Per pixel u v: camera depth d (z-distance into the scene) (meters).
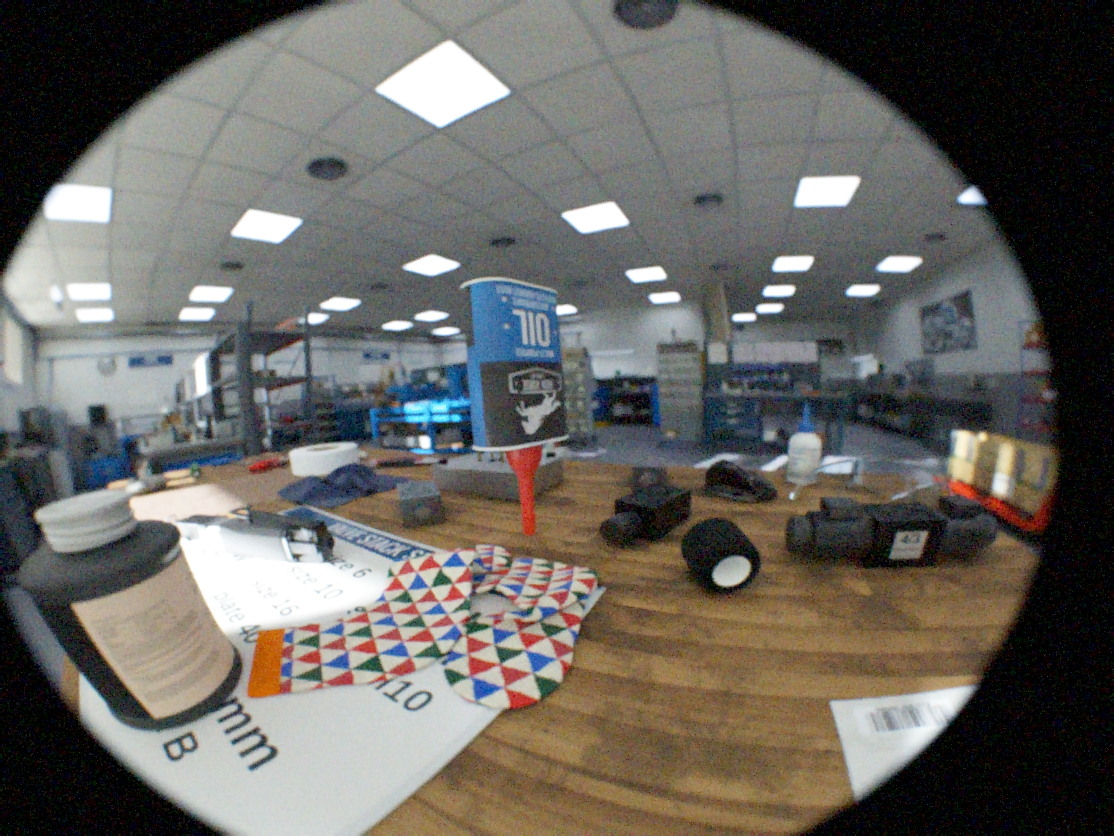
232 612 0.188
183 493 0.529
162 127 0.853
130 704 0.068
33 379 2.552
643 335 7.696
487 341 0.282
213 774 0.062
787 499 0.363
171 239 2.121
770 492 0.365
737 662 0.136
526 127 1.688
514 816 0.068
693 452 4.448
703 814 0.057
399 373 9.731
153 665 0.082
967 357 2.535
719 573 0.214
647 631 0.179
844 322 7.258
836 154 1.381
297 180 1.927
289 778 0.072
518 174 2.339
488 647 0.171
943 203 1.355
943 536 0.148
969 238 1.647
